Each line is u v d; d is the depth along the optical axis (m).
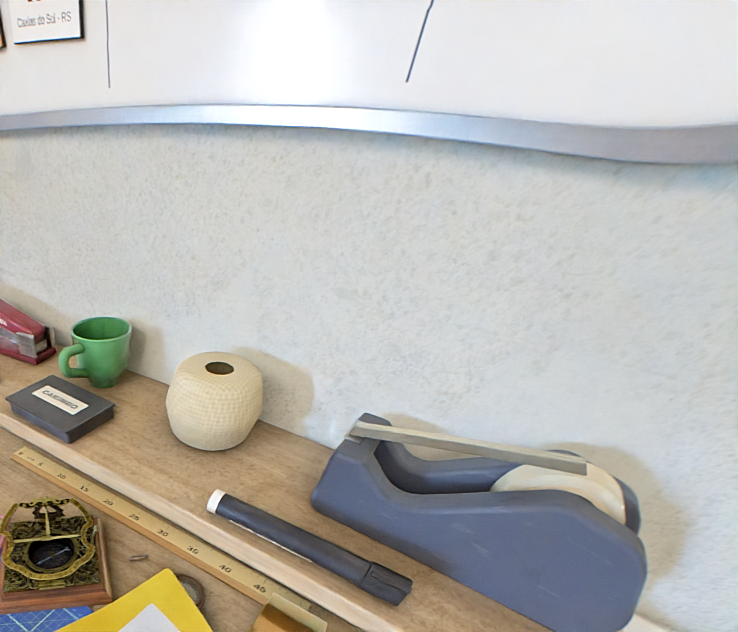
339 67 0.176
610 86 0.127
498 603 0.223
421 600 0.227
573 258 0.168
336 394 0.299
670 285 0.150
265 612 0.381
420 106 0.166
